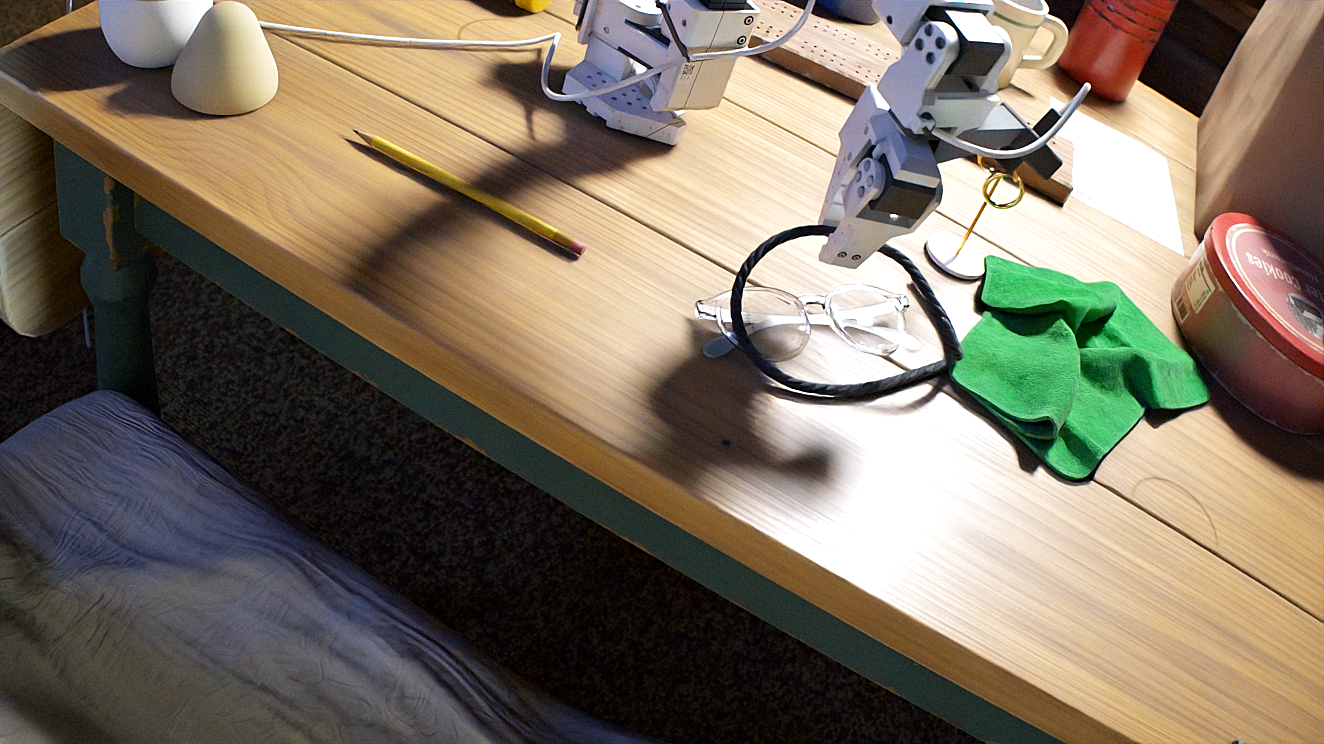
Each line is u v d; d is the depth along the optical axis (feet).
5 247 2.560
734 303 2.013
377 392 5.015
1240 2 4.761
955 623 1.710
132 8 2.081
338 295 1.932
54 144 2.352
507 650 4.240
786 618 2.126
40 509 2.456
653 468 1.797
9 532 2.348
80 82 2.153
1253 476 2.200
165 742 2.154
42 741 1.888
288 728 2.271
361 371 2.340
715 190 2.406
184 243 2.416
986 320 2.303
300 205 2.039
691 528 1.821
